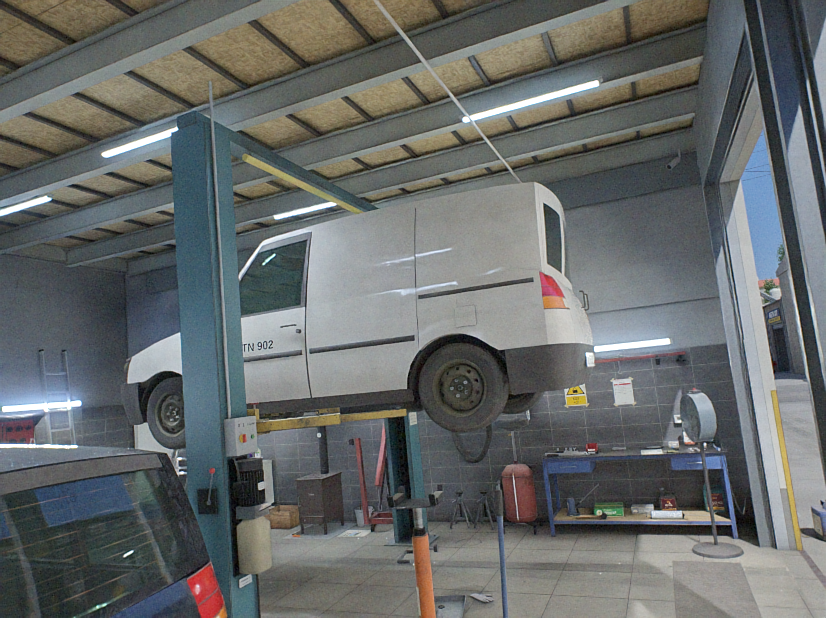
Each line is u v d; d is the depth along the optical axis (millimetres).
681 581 4732
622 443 6709
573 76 4908
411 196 7924
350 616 4681
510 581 5117
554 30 4470
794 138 2523
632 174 6763
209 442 3907
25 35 3931
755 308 5460
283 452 8552
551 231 5484
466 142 6435
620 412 6740
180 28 3680
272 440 8644
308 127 5642
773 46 2579
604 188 6878
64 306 8937
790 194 2740
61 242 8694
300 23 4088
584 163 7027
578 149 6975
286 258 8637
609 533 6270
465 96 5277
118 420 9531
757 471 5438
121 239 8516
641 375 6676
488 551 6048
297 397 4617
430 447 7642
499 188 4202
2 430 7789
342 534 7326
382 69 4363
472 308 4072
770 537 5361
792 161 2520
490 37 4034
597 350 6837
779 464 5298
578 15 3797
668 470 6497
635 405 6680
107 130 5370
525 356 3906
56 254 8811
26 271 8463
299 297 8568
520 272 4007
